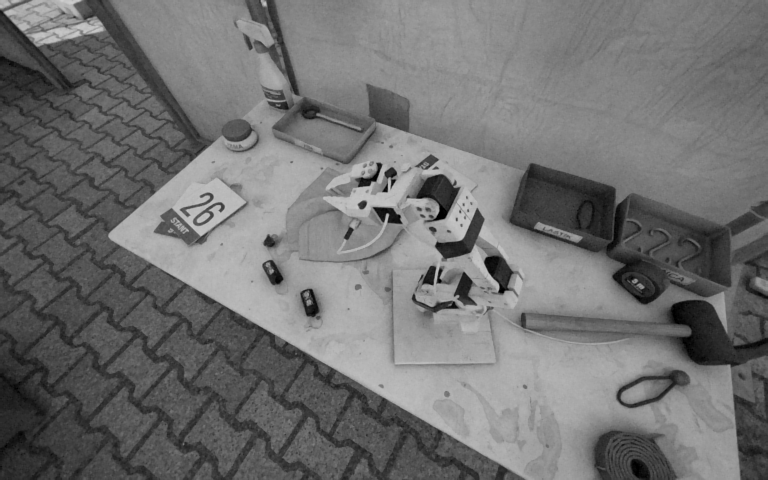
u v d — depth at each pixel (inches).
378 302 22.94
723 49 21.89
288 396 45.15
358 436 42.52
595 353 20.96
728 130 24.86
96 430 43.05
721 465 17.69
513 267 14.68
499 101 32.30
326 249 24.88
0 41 82.94
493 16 26.41
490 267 14.08
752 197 28.60
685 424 18.76
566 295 23.18
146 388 45.78
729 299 52.32
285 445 42.05
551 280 23.83
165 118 79.23
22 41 74.44
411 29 30.05
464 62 30.70
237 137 30.23
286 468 40.72
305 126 33.39
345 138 32.35
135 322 51.03
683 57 23.22
